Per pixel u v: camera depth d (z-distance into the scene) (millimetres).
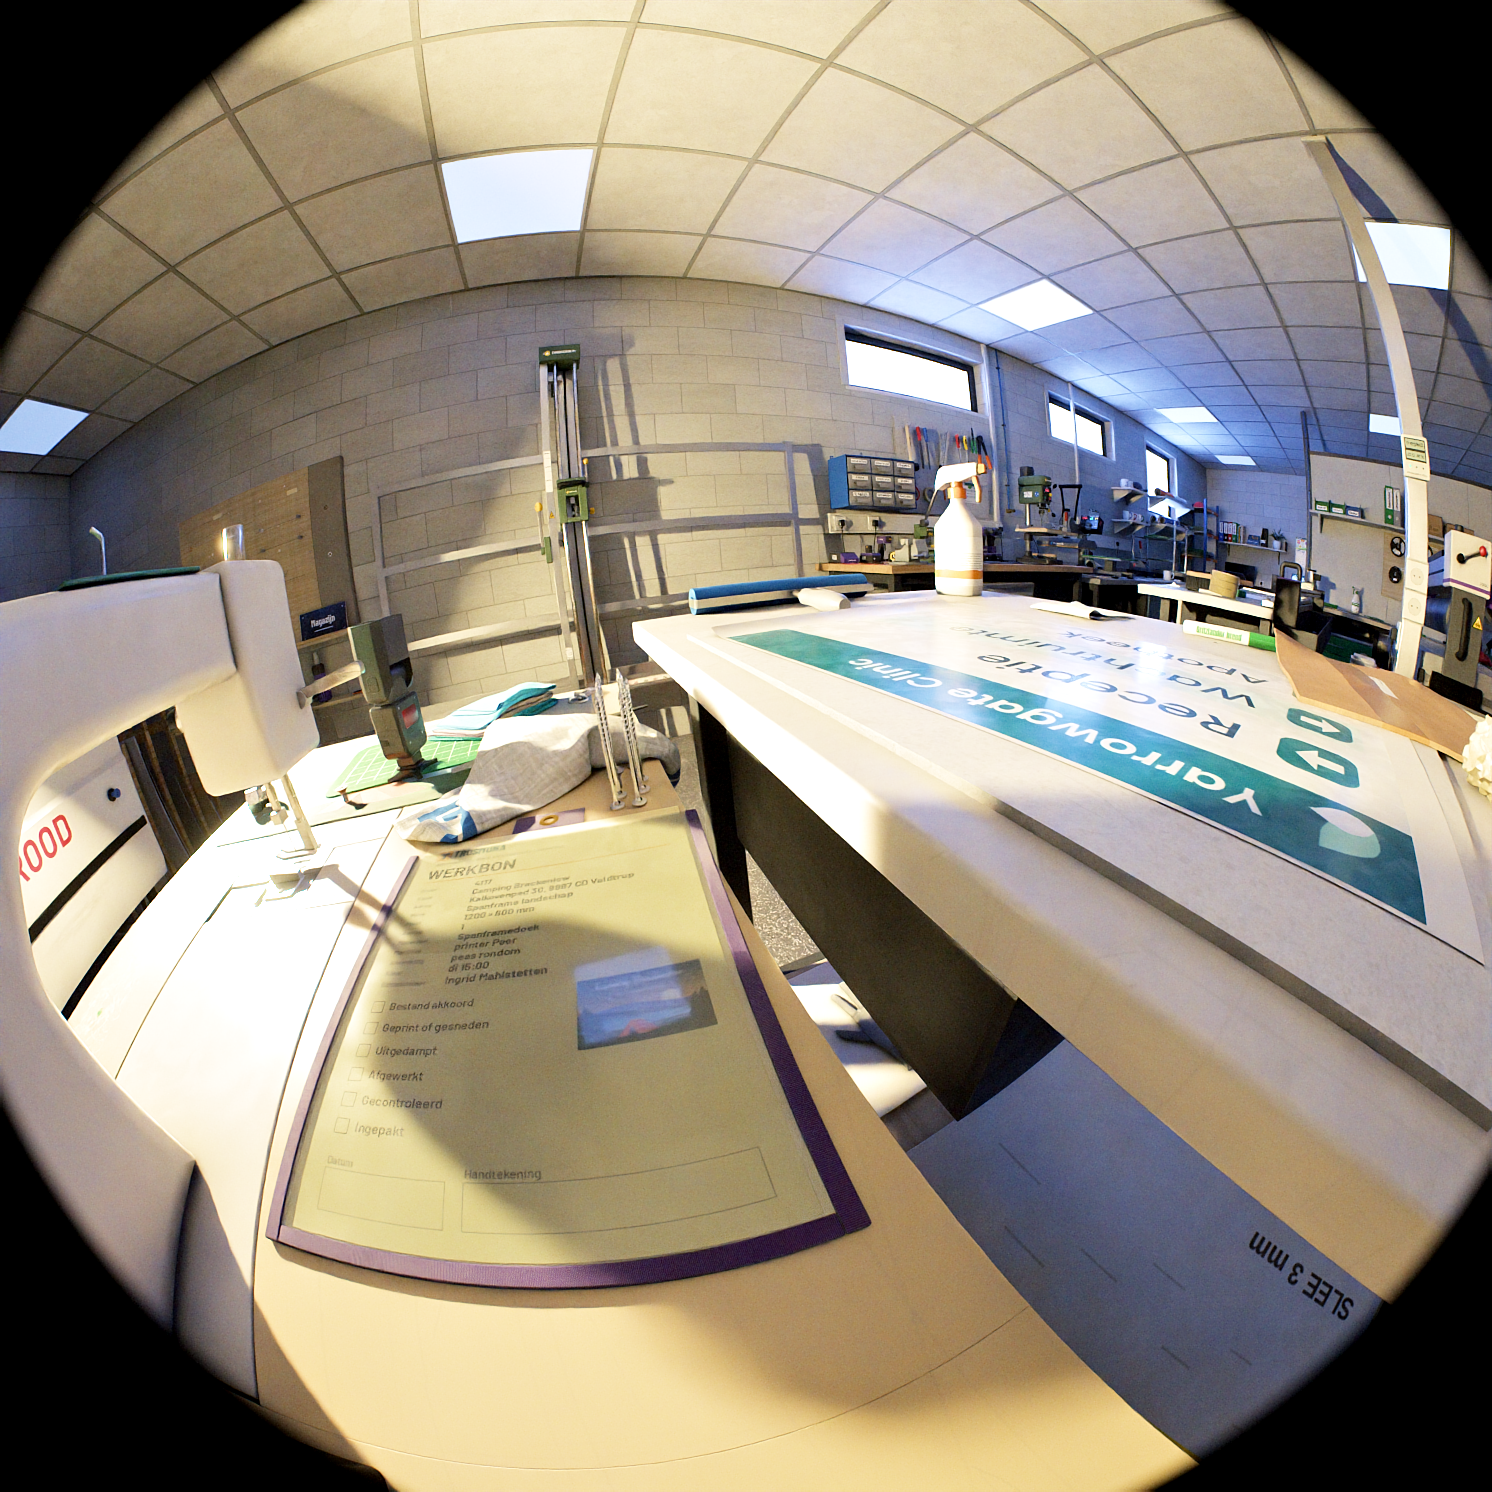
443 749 516
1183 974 71
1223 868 91
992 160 831
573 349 1699
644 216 1297
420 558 1903
